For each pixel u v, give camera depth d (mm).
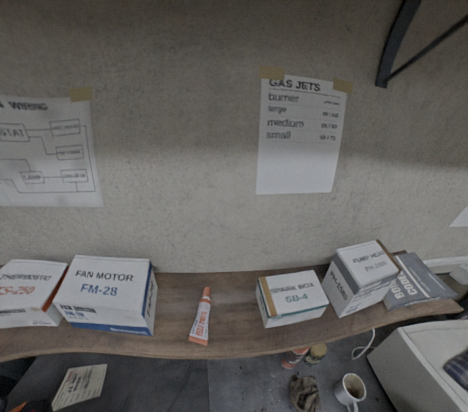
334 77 326
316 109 355
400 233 553
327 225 496
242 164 401
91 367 706
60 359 719
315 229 497
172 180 403
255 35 284
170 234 465
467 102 363
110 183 391
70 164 356
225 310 444
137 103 324
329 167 416
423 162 431
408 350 591
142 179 395
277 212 462
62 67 272
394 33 281
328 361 785
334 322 413
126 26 256
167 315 422
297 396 632
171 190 413
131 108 326
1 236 423
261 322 422
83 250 468
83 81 287
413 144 404
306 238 509
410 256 543
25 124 305
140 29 261
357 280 372
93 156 356
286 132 374
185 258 504
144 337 372
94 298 332
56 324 352
